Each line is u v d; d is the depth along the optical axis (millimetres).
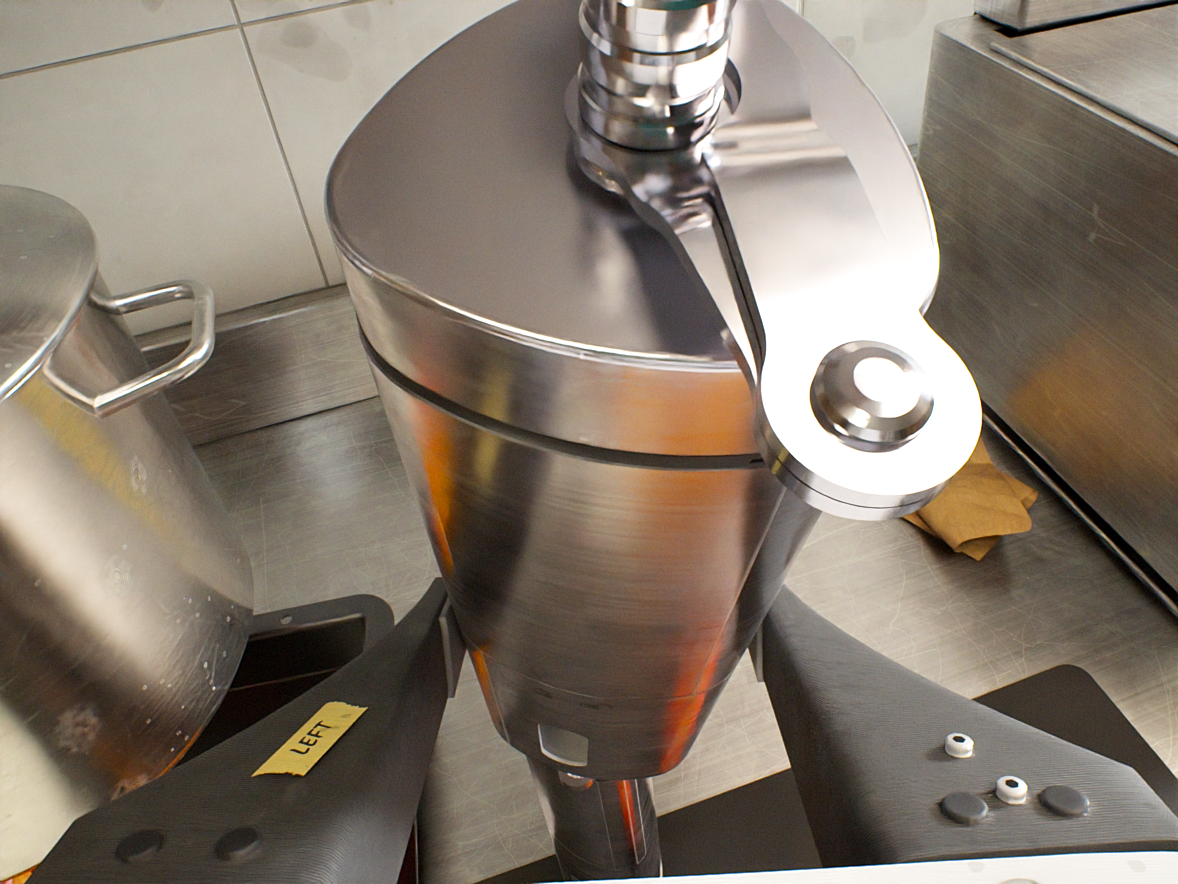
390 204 70
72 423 312
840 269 57
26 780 331
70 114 578
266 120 619
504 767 507
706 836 464
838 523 616
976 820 88
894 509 51
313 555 638
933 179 650
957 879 74
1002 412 648
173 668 374
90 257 333
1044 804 90
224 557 417
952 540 573
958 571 577
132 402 329
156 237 644
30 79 558
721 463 76
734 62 71
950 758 99
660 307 66
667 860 457
